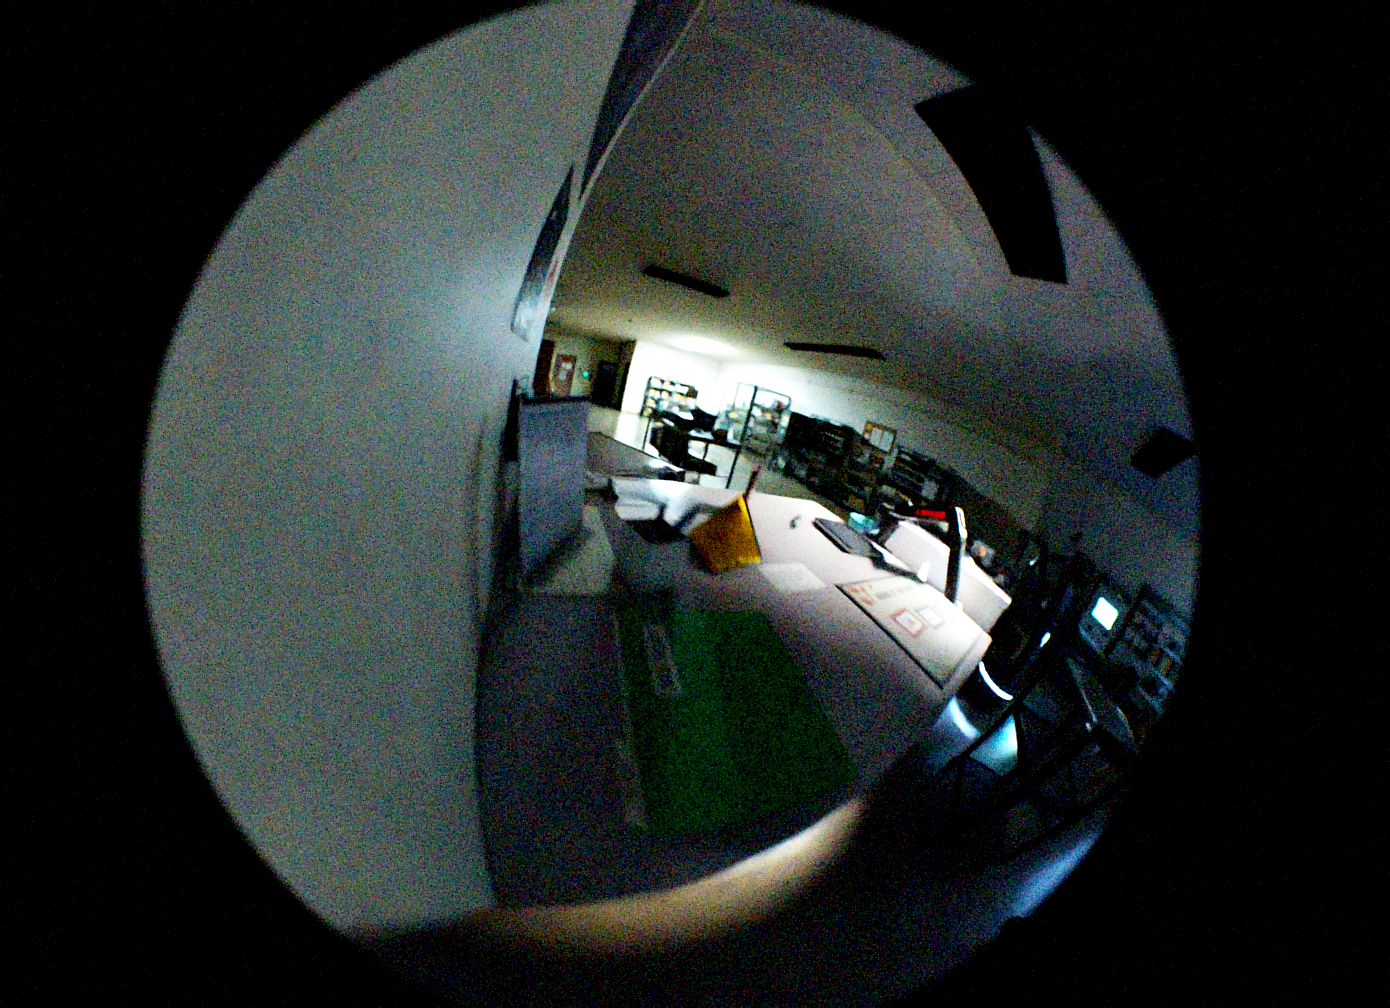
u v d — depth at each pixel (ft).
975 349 5.909
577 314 24.399
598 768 0.672
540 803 0.514
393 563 0.320
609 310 21.440
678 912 1.356
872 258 4.980
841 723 0.931
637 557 1.432
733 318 16.926
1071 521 5.565
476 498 0.899
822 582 1.994
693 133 2.358
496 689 0.806
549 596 1.305
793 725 0.910
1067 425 4.078
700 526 2.126
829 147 1.805
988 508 11.250
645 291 14.940
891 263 4.706
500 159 0.195
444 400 0.469
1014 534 9.414
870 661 1.297
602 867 0.382
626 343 43.154
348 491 0.198
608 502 2.412
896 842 1.870
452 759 0.397
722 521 1.967
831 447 22.992
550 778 0.597
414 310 0.242
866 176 2.135
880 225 3.435
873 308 8.038
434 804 0.234
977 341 5.363
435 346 0.355
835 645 1.393
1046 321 1.897
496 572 1.336
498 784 0.518
